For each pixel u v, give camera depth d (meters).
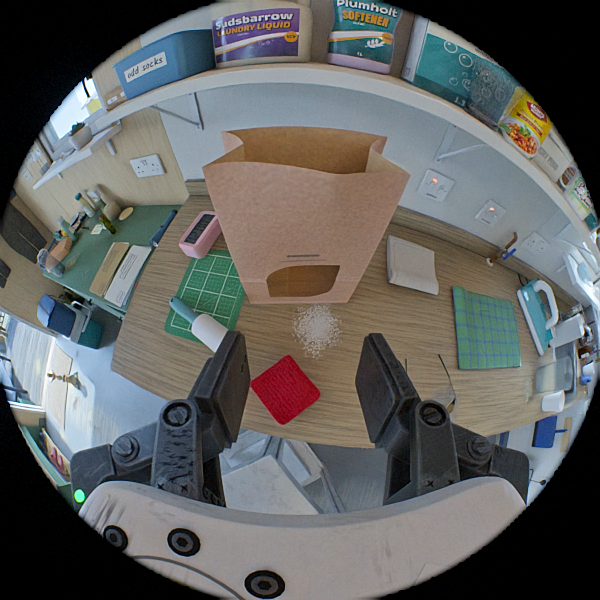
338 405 0.383
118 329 1.299
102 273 0.545
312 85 0.276
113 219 0.651
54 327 0.751
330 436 0.357
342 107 0.314
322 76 0.143
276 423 0.366
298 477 0.806
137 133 0.368
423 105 0.142
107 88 0.183
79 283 0.530
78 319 0.986
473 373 0.404
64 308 0.855
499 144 0.133
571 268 0.305
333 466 1.026
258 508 0.284
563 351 0.490
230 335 0.082
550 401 0.296
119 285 0.528
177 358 0.405
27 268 0.732
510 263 0.528
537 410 0.330
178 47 0.110
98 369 1.146
